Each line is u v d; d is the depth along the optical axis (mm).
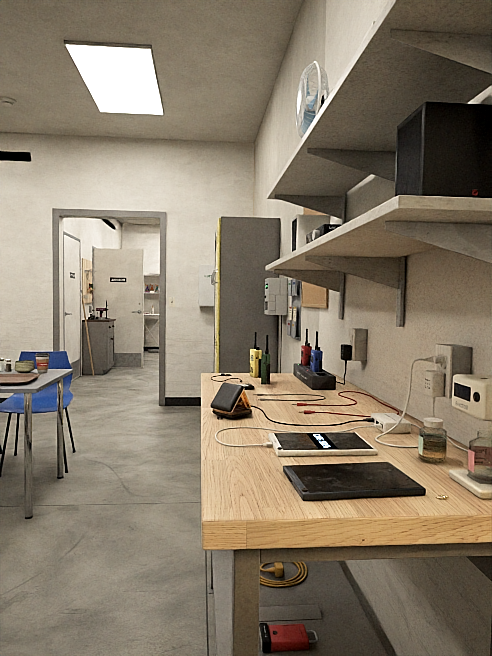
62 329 5541
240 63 3670
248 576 743
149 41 3376
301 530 695
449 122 825
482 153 833
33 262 5369
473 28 765
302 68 2879
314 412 1342
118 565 2213
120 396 6080
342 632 1460
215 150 5471
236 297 3613
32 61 3685
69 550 2339
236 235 3590
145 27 3204
